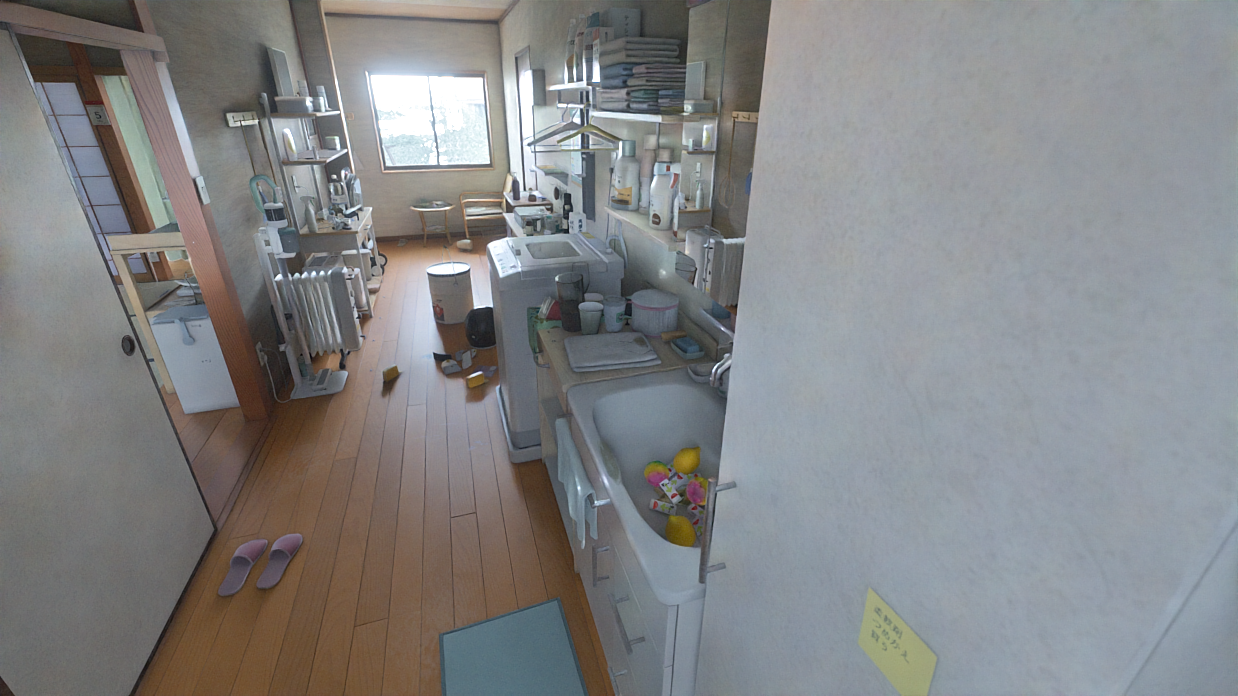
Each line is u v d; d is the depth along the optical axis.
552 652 1.583
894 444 0.440
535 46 3.927
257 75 3.317
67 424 1.349
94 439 1.438
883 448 0.453
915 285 0.401
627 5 2.066
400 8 4.926
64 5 1.610
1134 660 0.294
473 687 1.487
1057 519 0.322
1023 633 0.351
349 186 4.598
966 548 0.386
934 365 0.393
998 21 0.320
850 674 0.533
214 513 2.112
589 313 1.775
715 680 0.881
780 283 0.568
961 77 0.346
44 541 1.235
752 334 0.636
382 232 6.160
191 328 2.631
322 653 1.583
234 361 2.579
